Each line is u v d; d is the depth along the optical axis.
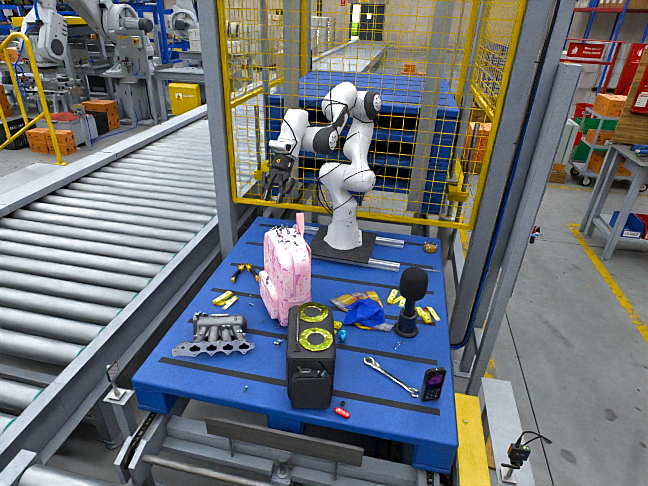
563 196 4.644
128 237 2.339
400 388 1.282
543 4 1.581
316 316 1.289
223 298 1.625
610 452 1.911
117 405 1.384
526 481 1.173
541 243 3.667
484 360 1.945
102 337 1.635
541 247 3.604
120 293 1.887
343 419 1.179
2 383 1.420
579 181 5.089
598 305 2.899
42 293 1.947
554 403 2.151
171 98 6.395
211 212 2.689
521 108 1.773
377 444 1.881
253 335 1.469
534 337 2.593
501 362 2.398
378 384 1.294
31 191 2.718
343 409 1.209
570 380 2.291
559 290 3.046
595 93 11.210
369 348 1.430
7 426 1.281
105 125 6.255
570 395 2.199
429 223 2.147
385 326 1.511
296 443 1.225
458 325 2.383
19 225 2.447
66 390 1.505
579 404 2.149
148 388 1.280
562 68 1.338
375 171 2.481
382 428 1.158
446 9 1.803
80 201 2.741
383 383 1.298
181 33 7.829
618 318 2.779
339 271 1.842
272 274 1.476
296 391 1.157
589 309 2.857
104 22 6.061
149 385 1.272
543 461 1.866
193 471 1.220
